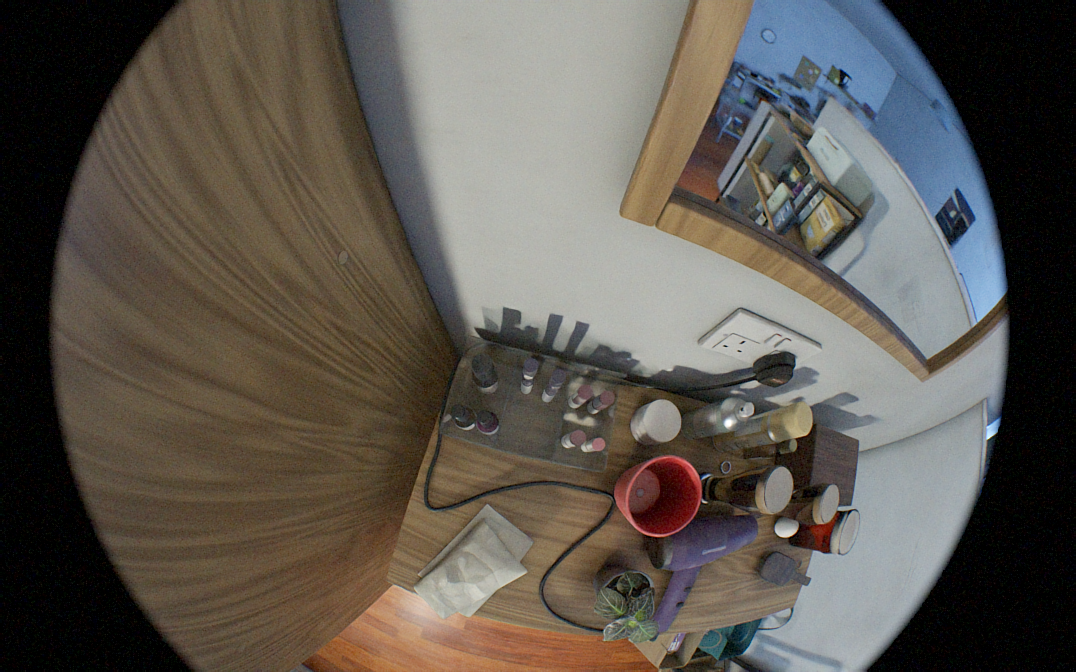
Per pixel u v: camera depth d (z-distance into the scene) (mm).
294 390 188
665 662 525
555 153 179
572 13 91
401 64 132
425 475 387
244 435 135
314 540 218
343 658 580
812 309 205
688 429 409
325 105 129
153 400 59
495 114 161
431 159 207
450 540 350
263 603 111
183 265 75
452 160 204
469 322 482
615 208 206
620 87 124
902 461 326
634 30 91
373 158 203
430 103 160
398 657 656
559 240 256
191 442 86
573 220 230
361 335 274
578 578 333
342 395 260
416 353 427
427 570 323
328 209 178
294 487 191
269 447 161
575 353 469
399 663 638
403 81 144
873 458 478
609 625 222
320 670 483
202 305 93
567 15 93
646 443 406
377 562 401
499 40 113
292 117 110
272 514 158
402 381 400
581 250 259
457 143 188
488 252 301
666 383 474
